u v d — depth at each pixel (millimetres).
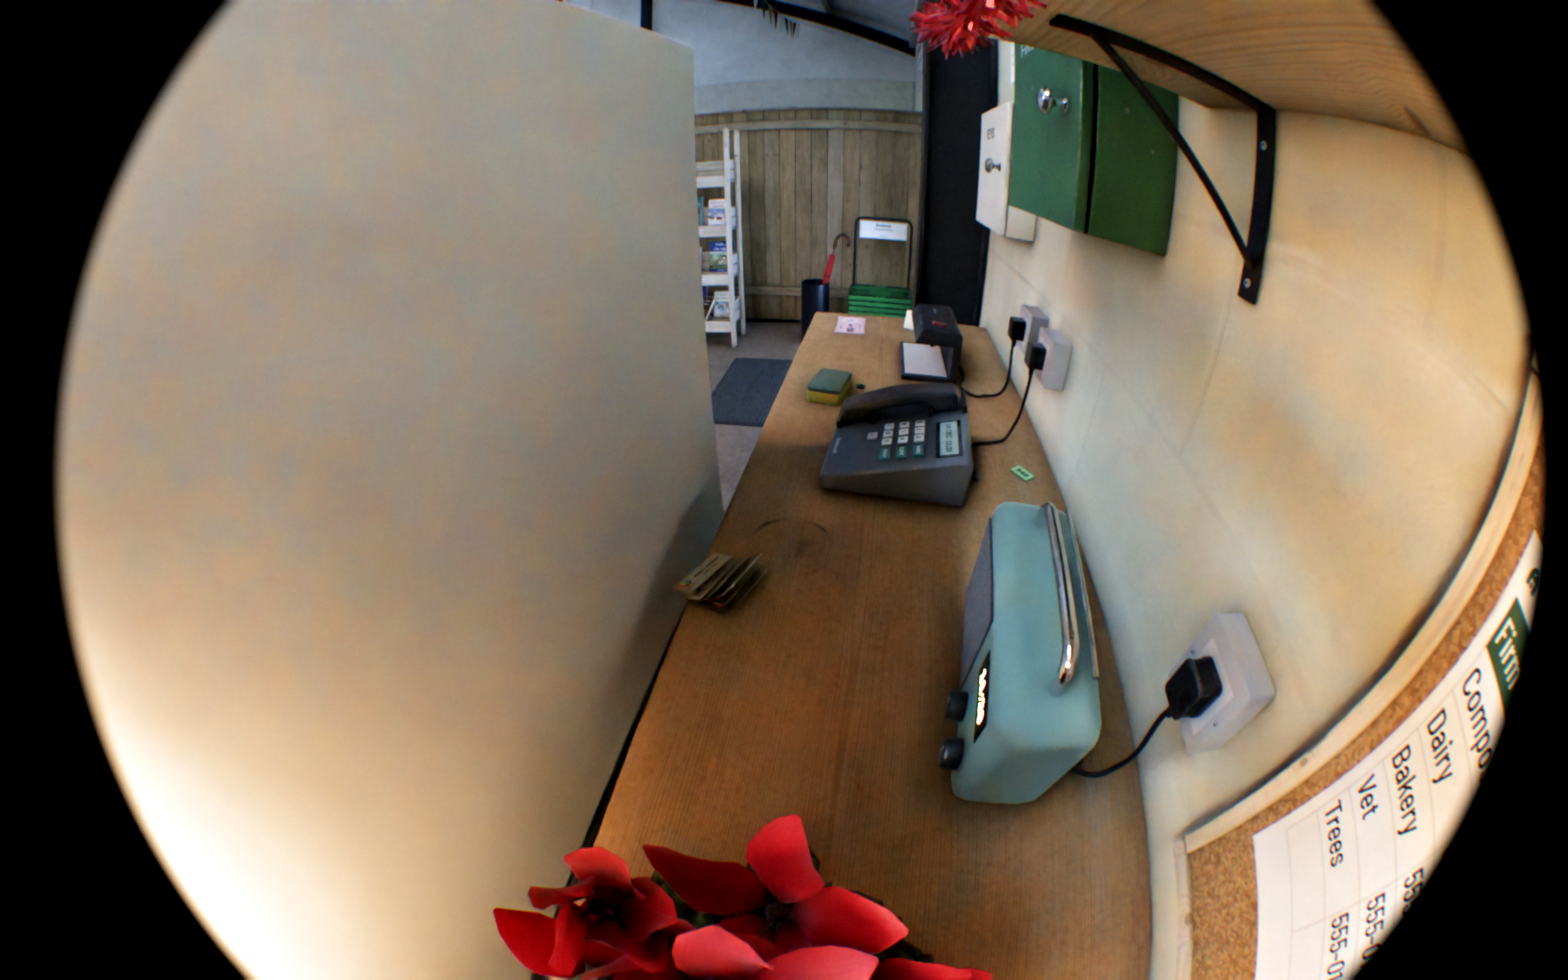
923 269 1435
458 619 288
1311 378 197
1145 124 316
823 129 3083
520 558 363
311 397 159
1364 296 128
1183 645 339
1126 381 513
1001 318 1170
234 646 102
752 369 3267
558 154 315
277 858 76
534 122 273
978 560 479
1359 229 116
